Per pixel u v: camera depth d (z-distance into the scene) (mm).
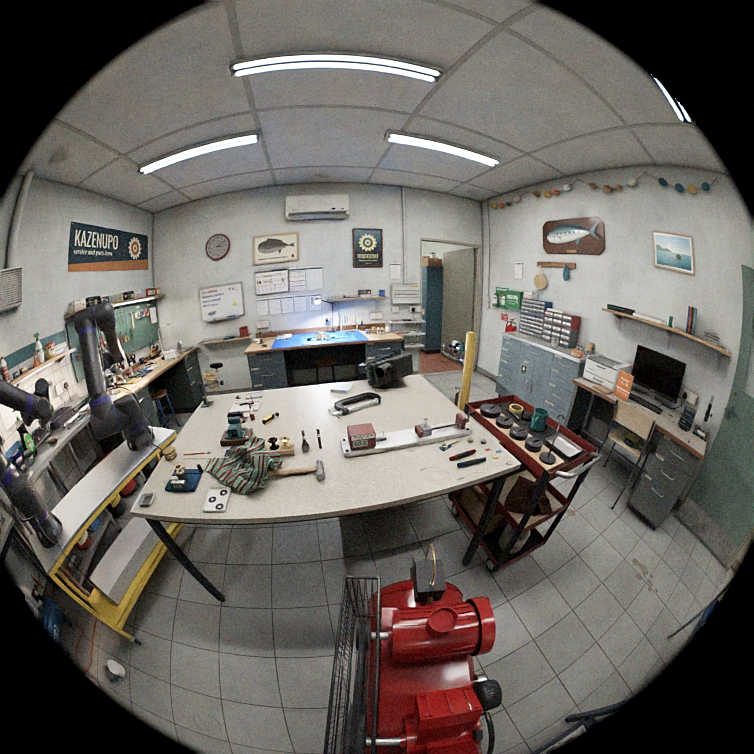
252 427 1157
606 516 1187
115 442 1510
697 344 792
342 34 385
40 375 732
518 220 2646
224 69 453
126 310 1999
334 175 2539
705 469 599
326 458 955
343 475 864
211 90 602
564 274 2110
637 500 1057
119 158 747
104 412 832
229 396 1496
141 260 2189
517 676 436
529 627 687
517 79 569
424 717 149
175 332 2919
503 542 1093
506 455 916
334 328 3466
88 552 614
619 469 1585
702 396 760
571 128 843
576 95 453
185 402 2849
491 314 3665
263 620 823
